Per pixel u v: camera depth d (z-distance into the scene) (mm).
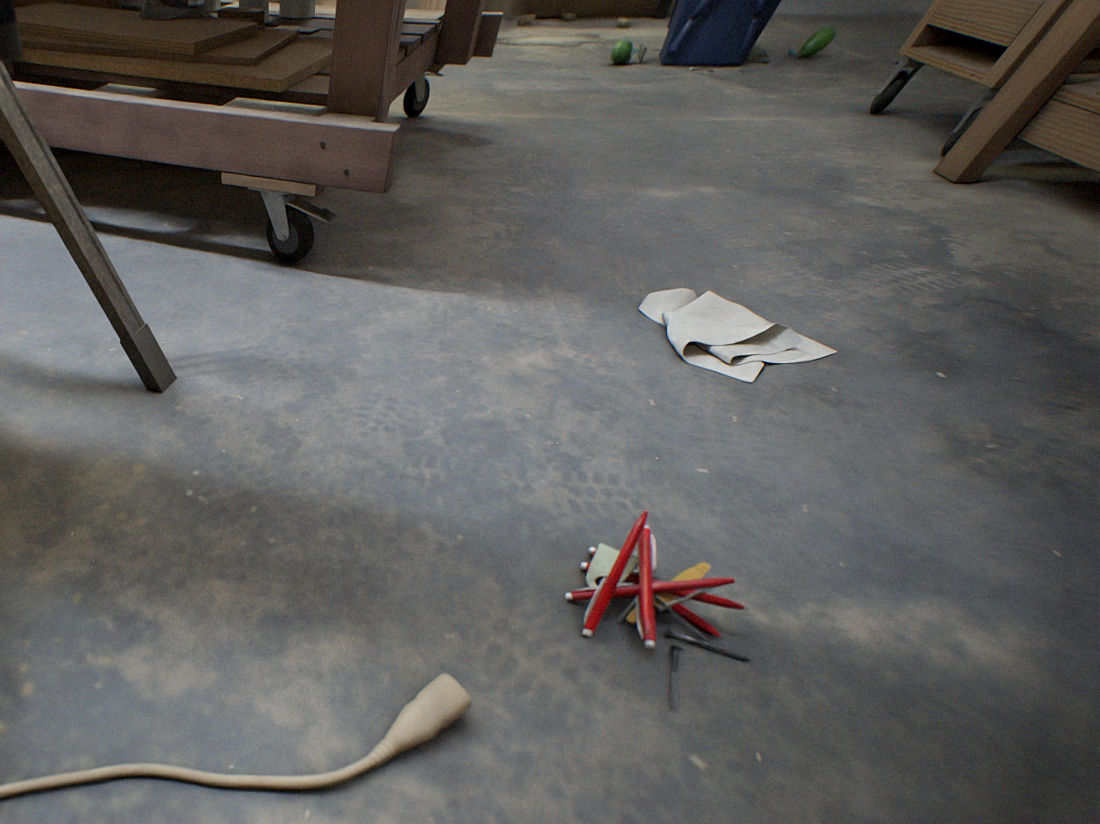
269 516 701
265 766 500
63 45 1247
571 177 1524
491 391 877
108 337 982
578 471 756
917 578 639
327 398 864
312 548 667
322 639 586
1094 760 514
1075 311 1006
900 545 670
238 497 723
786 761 506
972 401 849
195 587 629
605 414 838
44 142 704
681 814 476
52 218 733
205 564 651
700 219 1321
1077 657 578
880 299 1055
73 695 544
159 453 779
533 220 1331
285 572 643
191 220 1333
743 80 2152
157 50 1205
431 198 1429
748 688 551
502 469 758
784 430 811
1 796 478
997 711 540
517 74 2335
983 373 895
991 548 668
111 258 1195
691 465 763
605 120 1874
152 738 517
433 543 672
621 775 496
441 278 1134
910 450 780
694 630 585
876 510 707
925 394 863
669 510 708
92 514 703
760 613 608
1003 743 521
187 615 605
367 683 553
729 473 753
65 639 585
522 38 2820
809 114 1835
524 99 2072
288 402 857
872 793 490
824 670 564
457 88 2196
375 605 614
